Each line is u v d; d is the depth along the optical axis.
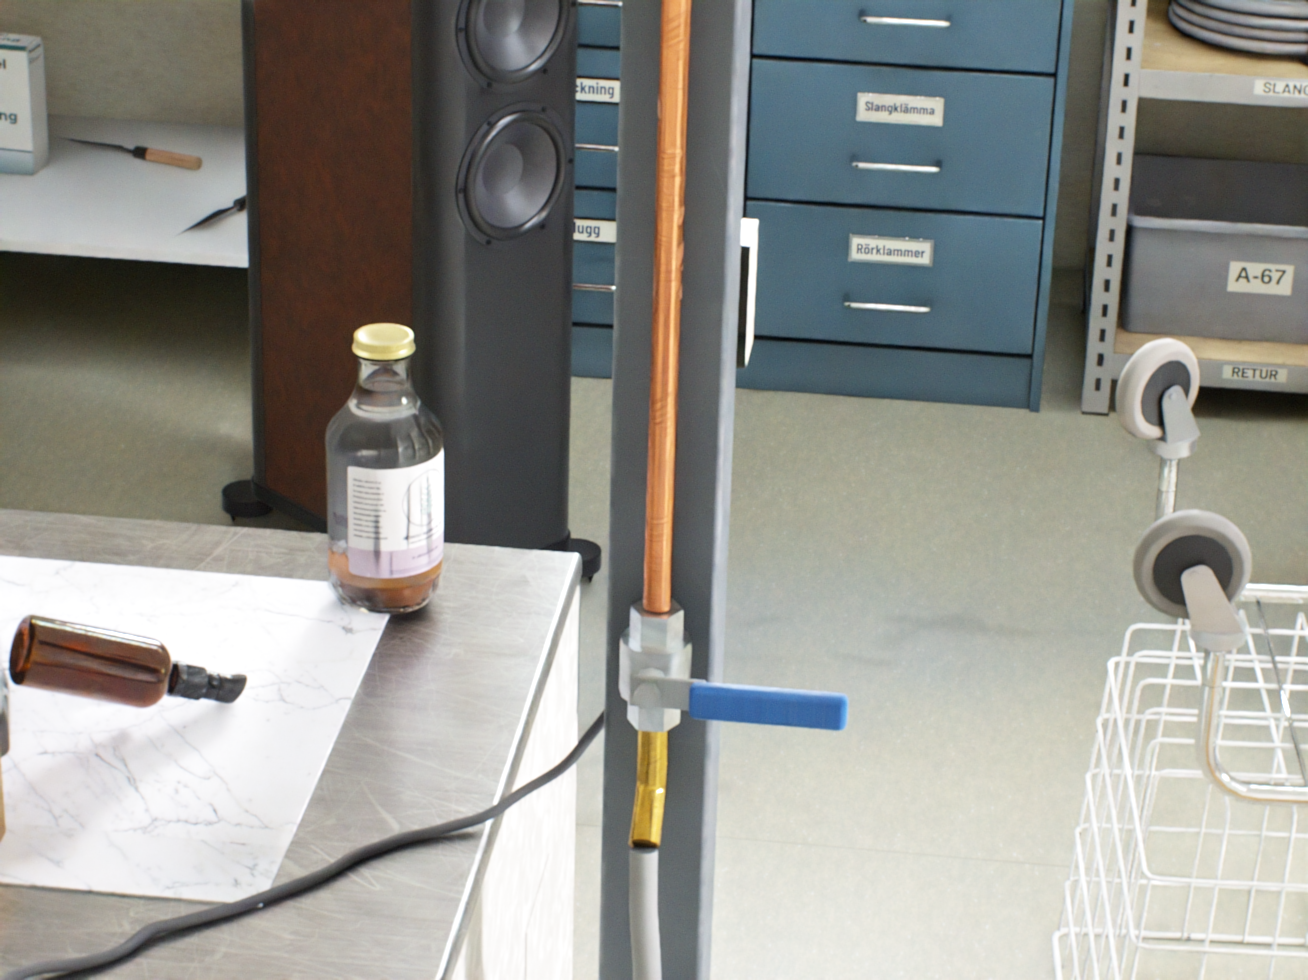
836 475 4.405
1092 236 4.967
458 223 3.738
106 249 4.517
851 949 3.323
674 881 1.781
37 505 4.244
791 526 4.252
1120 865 2.963
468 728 1.989
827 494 4.347
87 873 1.819
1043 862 3.492
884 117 4.463
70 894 1.802
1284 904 3.427
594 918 3.363
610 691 1.736
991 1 4.379
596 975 3.266
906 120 4.462
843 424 4.566
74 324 4.826
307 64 3.828
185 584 2.154
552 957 2.232
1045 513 4.312
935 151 4.478
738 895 3.413
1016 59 4.409
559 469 3.992
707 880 1.789
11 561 2.178
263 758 1.944
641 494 1.685
